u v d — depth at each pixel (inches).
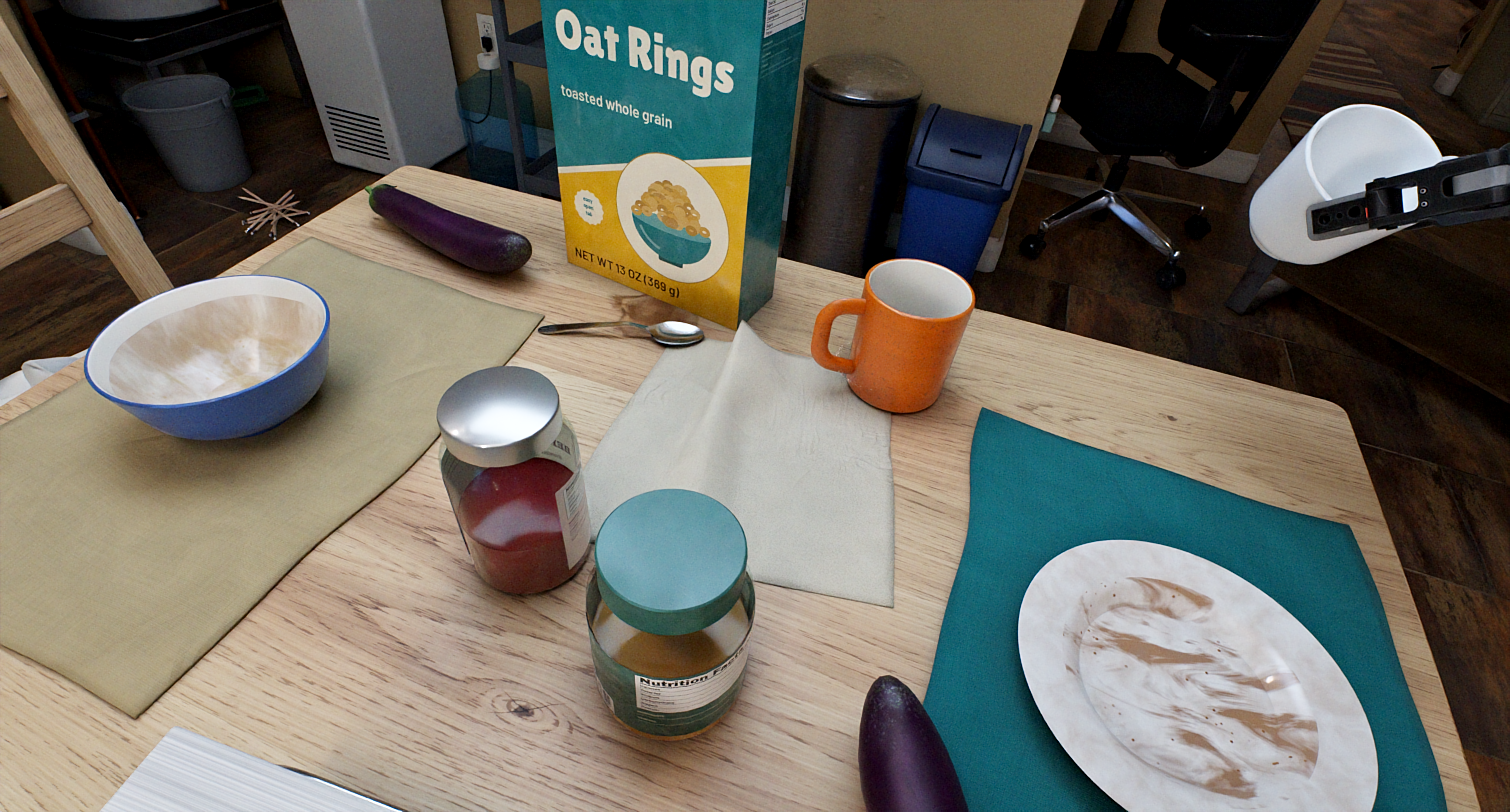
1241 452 22.78
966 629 17.46
